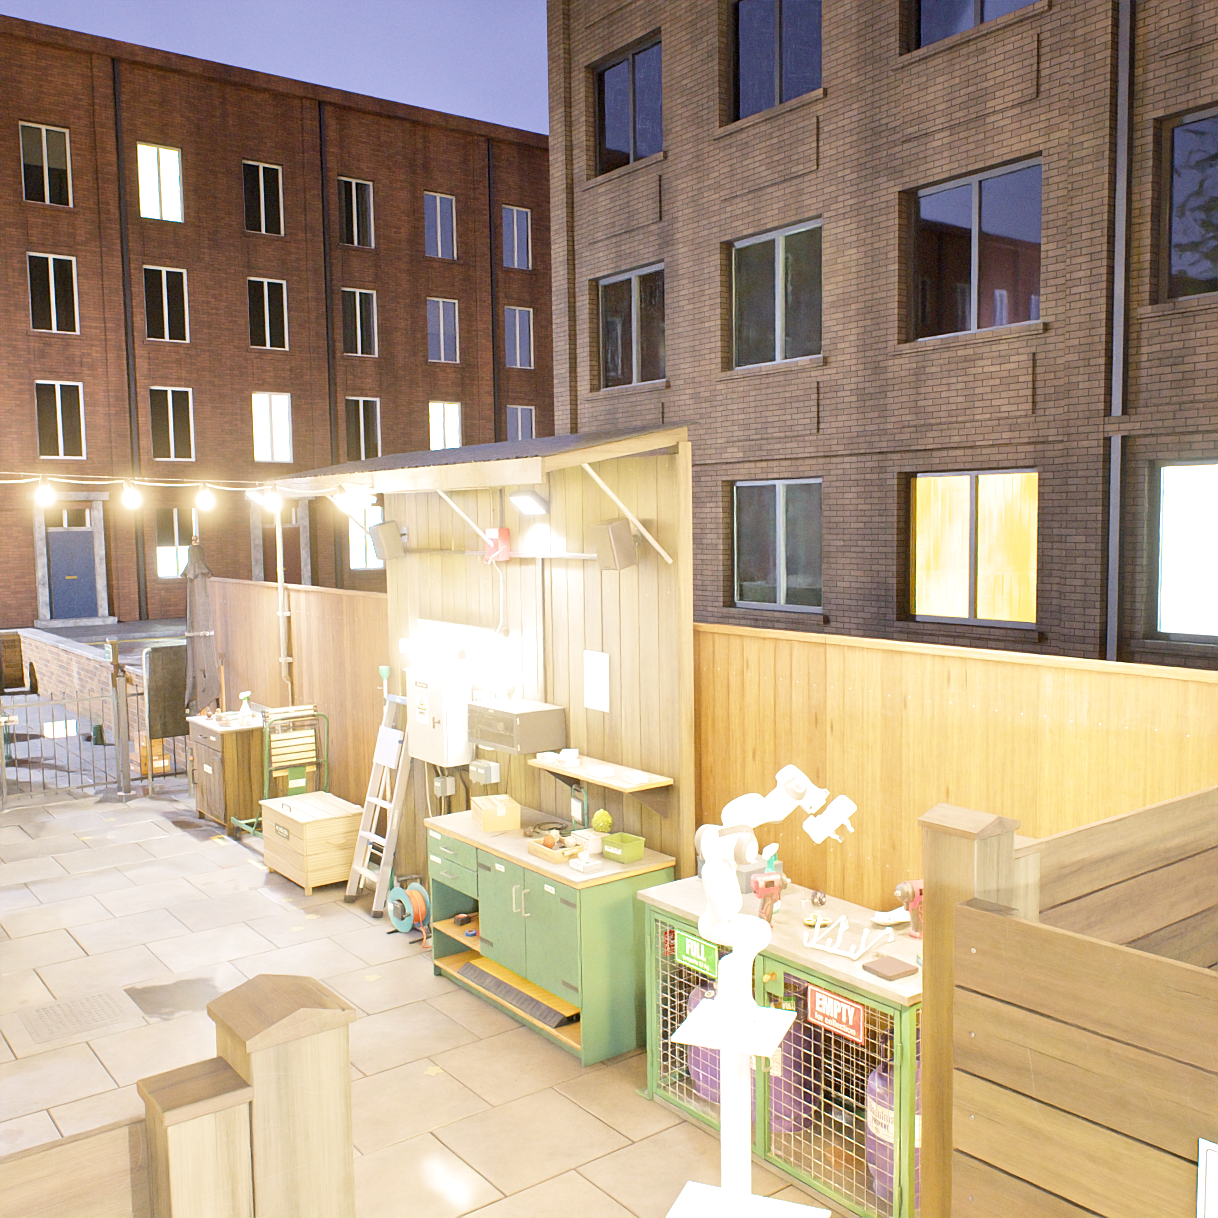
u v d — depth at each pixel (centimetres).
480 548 686.0
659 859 558.9
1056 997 189.8
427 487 568.9
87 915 755.1
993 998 199.5
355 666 864.5
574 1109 498.9
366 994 622.9
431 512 730.1
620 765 591.7
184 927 730.3
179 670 1087.3
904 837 467.5
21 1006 614.1
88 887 813.4
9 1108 506.8
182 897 788.6
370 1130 484.1
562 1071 533.1
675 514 545.5
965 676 440.5
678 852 559.7
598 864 542.2
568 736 626.8
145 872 846.6
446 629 717.6
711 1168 452.1
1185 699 374.0
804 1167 445.4
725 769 549.7
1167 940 275.1
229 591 1066.9
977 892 212.6
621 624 583.6
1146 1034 178.8
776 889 449.0
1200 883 283.2
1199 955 285.1
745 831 382.2
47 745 1338.9
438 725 699.7
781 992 437.1
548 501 624.6
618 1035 547.6
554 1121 489.2
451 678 696.2
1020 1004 194.9
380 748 766.2
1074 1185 189.7
